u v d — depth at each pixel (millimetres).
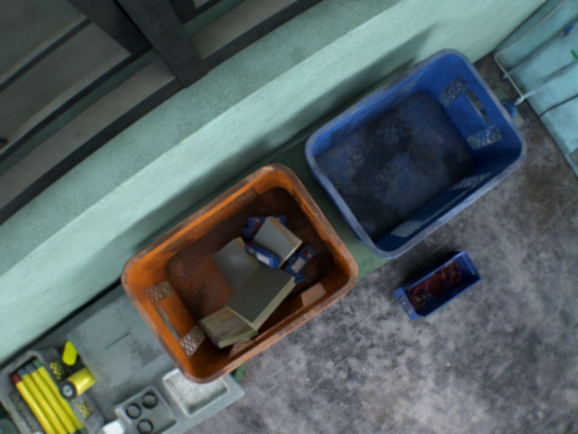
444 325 2192
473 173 1024
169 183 758
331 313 2197
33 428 1277
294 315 859
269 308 891
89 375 1300
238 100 619
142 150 614
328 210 1071
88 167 613
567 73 1851
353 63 790
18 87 2282
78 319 1386
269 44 625
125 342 1291
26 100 2276
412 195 1062
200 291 1047
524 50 2036
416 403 2165
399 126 1073
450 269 2172
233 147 815
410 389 2170
